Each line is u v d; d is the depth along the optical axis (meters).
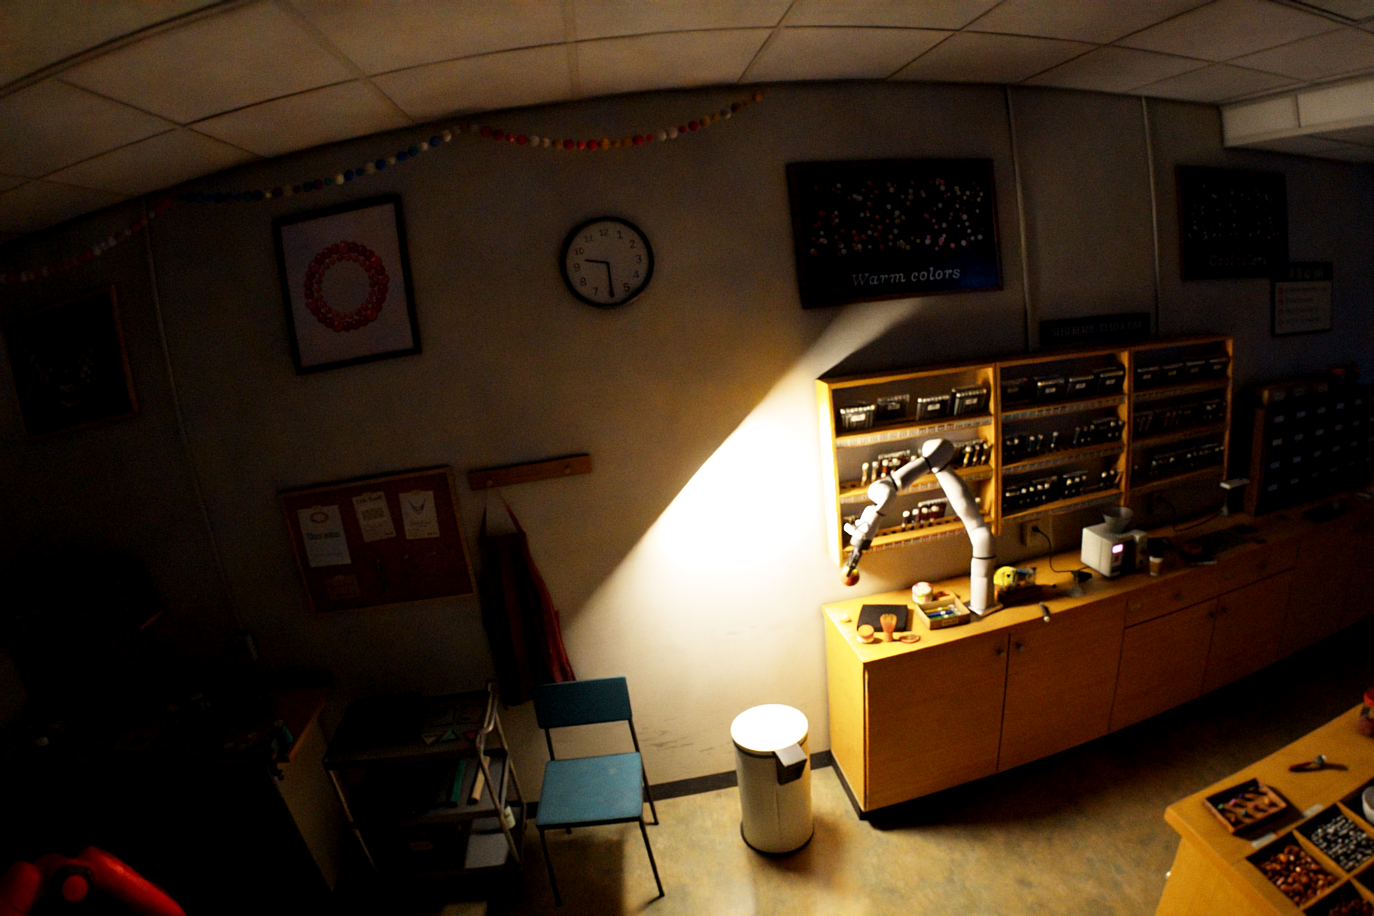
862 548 2.484
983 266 2.683
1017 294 2.750
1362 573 2.951
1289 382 3.007
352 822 2.360
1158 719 2.953
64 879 1.076
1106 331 2.839
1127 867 2.175
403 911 2.430
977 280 2.694
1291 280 2.952
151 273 2.199
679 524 2.769
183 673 2.601
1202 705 2.970
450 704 2.698
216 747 2.224
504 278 2.450
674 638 2.885
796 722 2.628
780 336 2.650
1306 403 2.896
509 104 2.240
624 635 2.849
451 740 2.442
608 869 2.659
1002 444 2.802
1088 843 2.351
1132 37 1.833
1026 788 2.753
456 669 2.780
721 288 2.575
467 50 1.648
